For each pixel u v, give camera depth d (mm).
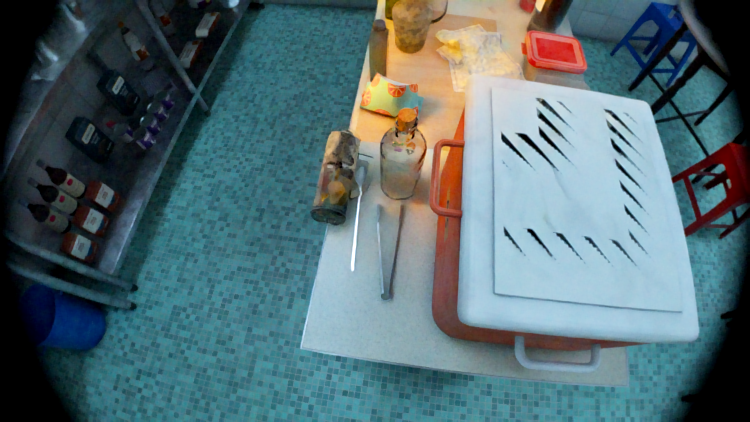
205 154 1757
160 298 1424
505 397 1250
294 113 1871
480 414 1226
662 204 364
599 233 350
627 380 486
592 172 383
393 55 799
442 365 506
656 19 1681
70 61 919
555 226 354
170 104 1625
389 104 678
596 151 396
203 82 1747
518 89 445
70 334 1151
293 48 2109
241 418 1222
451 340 522
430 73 772
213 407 1237
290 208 1614
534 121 416
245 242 1540
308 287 1449
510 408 1232
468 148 408
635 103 437
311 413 1234
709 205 1602
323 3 2290
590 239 347
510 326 318
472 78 456
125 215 1385
